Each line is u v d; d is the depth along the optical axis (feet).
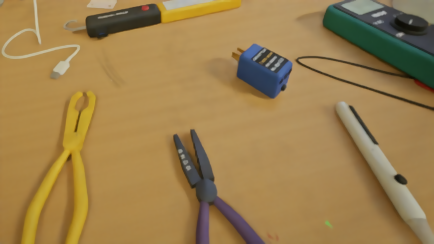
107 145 0.996
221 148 0.962
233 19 1.630
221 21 1.620
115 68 1.337
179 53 1.404
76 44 1.513
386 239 0.728
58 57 1.428
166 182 0.876
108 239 0.758
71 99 1.152
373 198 0.808
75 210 0.791
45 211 0.825
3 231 0.789
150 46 1.464
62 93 1.219
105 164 0.937
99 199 0.845
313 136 0.979
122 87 1.231
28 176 0.916
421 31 1.189
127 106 1.141
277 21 1.586
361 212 0.781
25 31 1.645
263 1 1.781
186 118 1.076
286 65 1.096
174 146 0.979
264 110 1.084
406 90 1.126
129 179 0.891
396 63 1.189
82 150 0.985
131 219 0.795
